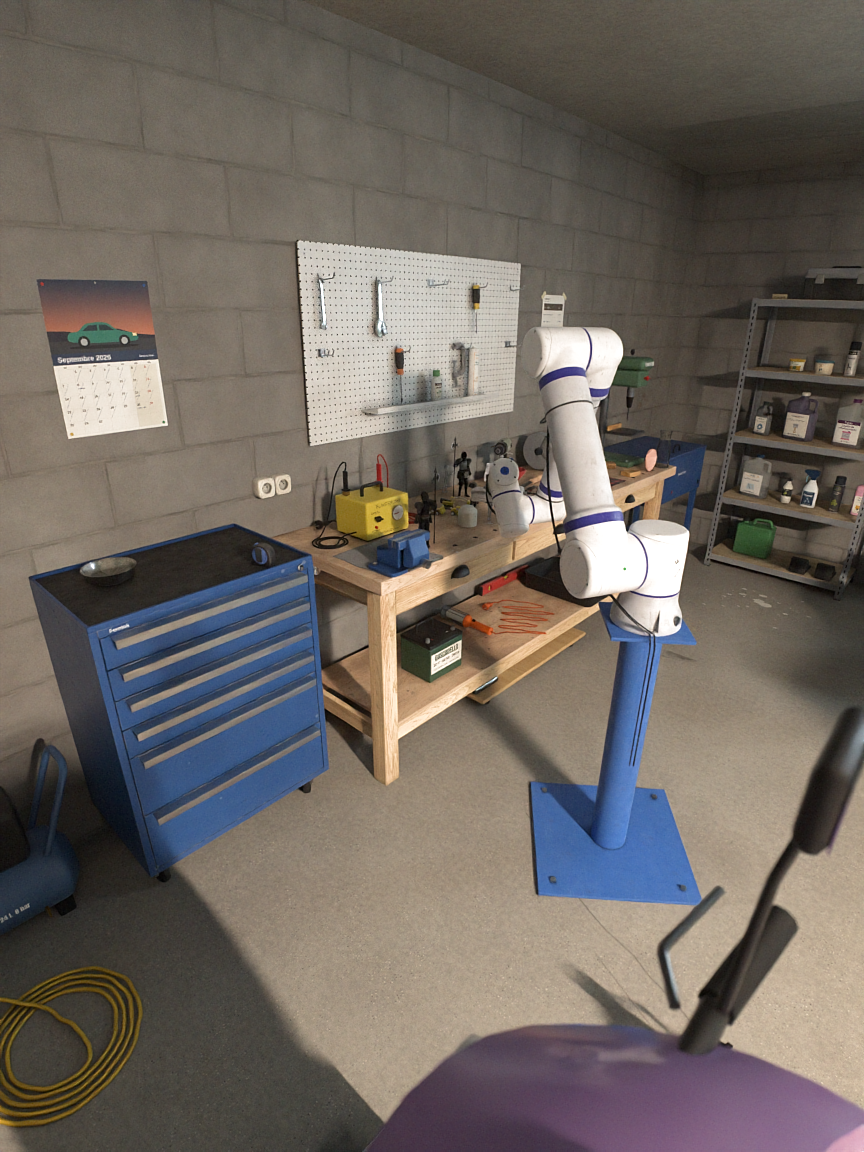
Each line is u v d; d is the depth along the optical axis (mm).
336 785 2365
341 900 1894
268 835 2130
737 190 4012
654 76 2418
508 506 2066
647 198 3656
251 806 2030
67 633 1613
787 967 1685
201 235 1842
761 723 2737
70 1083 1399
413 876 1981
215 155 1801
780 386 4197
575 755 2538
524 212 2883
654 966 1697
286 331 2149
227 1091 1399
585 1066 409
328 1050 1490
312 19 1887
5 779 1857
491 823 2194
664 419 4708
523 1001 1609
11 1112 1326
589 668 3164
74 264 1618
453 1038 1521
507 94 2589
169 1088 1400
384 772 2343
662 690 2981
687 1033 444
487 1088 398
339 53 1987
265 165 1921
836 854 2053
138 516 1948
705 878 1972
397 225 2368
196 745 1800
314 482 2427
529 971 1686
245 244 1951
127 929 1783
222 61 1734
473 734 2662
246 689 1838
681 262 4211
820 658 3263
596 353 1686
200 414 2005
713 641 3432
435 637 2589
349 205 2187
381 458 2655
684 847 2091
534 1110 376
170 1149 1287
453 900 1899
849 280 3484
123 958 1699
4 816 1577
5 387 1583
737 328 4272
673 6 1839
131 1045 1476
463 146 2495
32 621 1796
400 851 2075
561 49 2191
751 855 2056
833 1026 1531
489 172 2644
